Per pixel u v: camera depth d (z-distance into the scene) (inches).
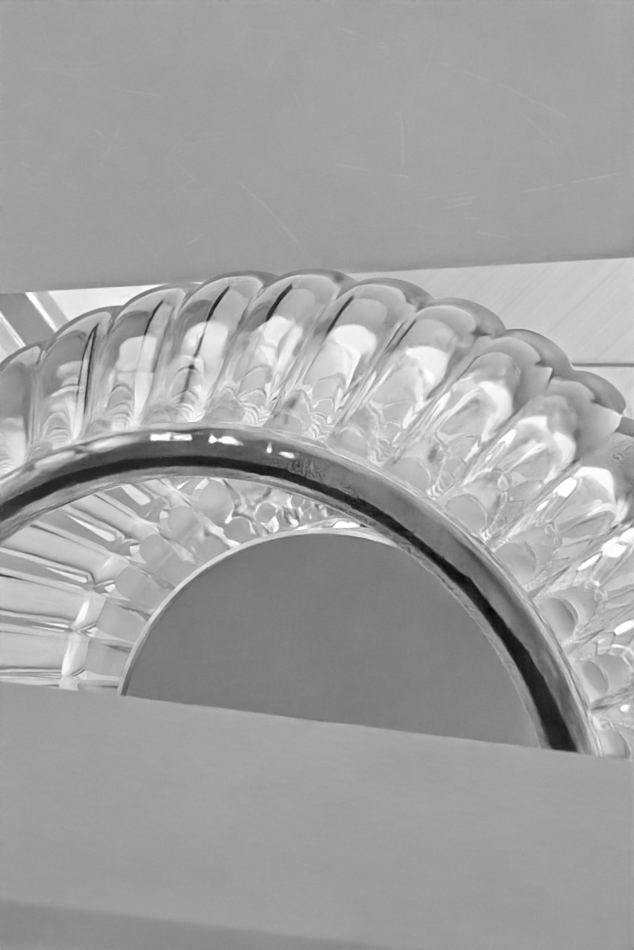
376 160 20.52
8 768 3.59
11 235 22.42
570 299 50.21
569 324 49.99
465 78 19.23
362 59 19.14
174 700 7.70
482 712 7.49
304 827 3.53
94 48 19.40
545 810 3.73
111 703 3.93
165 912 3.17
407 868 3.43
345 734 3.94
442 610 7.53
